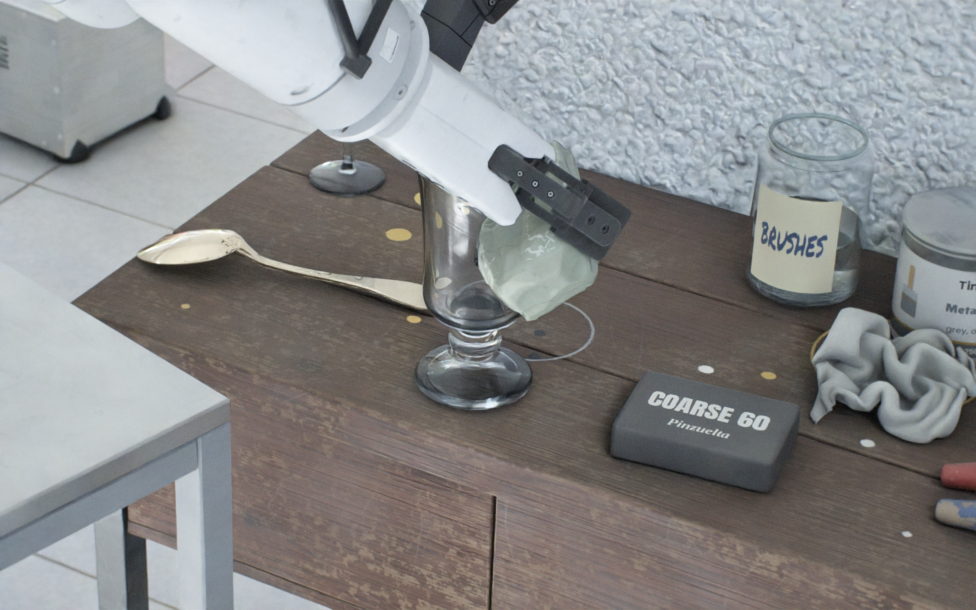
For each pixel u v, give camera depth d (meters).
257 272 1.602
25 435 1.392
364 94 1.176
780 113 1.659
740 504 1.399
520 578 1.485
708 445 1.406
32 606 2.598
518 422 1.463
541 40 1.729
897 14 1.584
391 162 1.740
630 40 1.691
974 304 1.507
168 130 3.538
